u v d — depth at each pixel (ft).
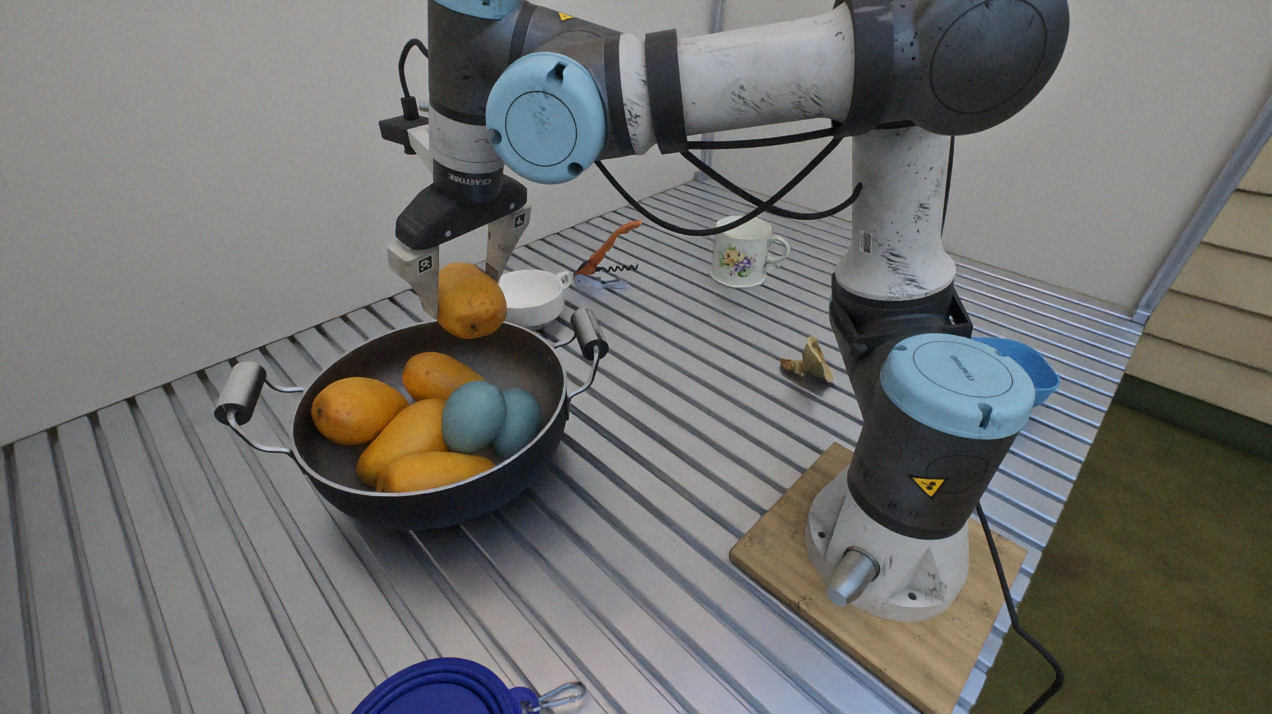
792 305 2.750
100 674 1.396
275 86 2.112
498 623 1.474
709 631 1.456
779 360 2.426
